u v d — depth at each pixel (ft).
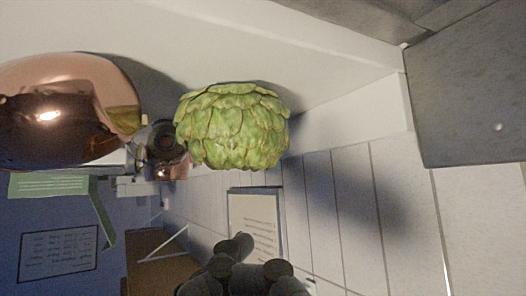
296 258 1.465
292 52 0.718
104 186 8.364
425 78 0.793
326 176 1.266
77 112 0.541
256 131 0.754
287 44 0.675
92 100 0.550
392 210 0.953
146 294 2.315
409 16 0.726
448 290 0.785
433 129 0.769
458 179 0.768
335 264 1.198
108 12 0.515
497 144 0.636
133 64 0.733
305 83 0.952
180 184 4.431
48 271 7.312
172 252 3.784
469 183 0.744
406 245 0.903
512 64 0.615
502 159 0.627
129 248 4.216
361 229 1.074
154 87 0.906
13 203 7.224
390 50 0.887
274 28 0.640
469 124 0.689
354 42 0.793
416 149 0.881
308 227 1.381
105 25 0.555
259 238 1.807
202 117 0.759
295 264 1.472
